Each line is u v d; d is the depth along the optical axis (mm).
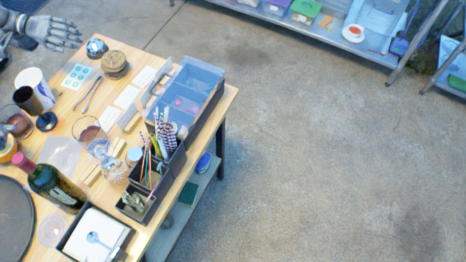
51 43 839
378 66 2101
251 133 1821
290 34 2234
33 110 851
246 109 1903
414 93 1990
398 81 2038
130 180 779
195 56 2113
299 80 2021
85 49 1121
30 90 851
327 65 2092
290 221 1568
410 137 1819
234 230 1544
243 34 2225
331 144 1790
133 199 778
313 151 1767
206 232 1537
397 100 1957
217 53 2128
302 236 1530
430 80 1862
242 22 2290
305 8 1930
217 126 976
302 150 1769
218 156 1416
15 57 2118
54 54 2127
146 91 948
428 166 1722
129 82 1043
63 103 999
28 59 2106
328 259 1472
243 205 1609
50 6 2403
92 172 854
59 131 946
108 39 1146
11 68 2065
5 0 2457
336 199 1626
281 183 1670
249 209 1599
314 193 1643
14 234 777
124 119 913
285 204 1613
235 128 1836
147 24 2274
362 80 2033
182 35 2214
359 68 2086
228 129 1832
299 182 1674
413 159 1745
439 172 1703
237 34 2224
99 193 849
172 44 2169
